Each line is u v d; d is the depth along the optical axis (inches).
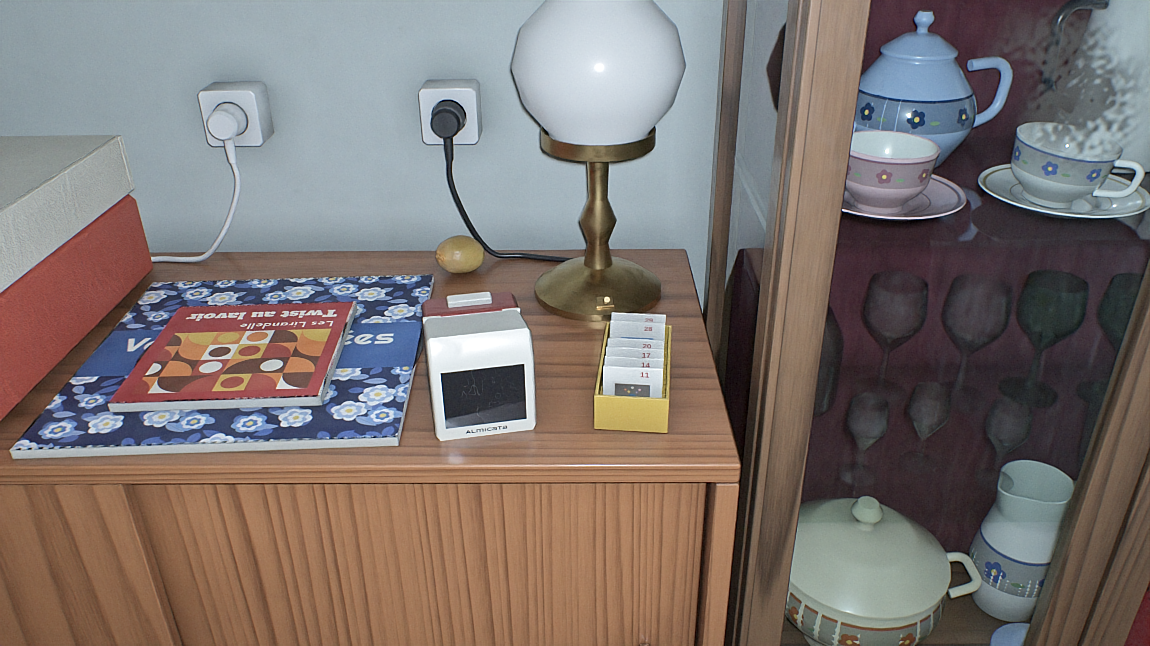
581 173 41.90
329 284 38.92
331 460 28.38
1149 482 30.90
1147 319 27.87
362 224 43.27
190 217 43.21
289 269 41.20
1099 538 32.13
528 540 30.86
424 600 32.28
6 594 31.31
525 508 30.18
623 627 32.81
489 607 32.41
